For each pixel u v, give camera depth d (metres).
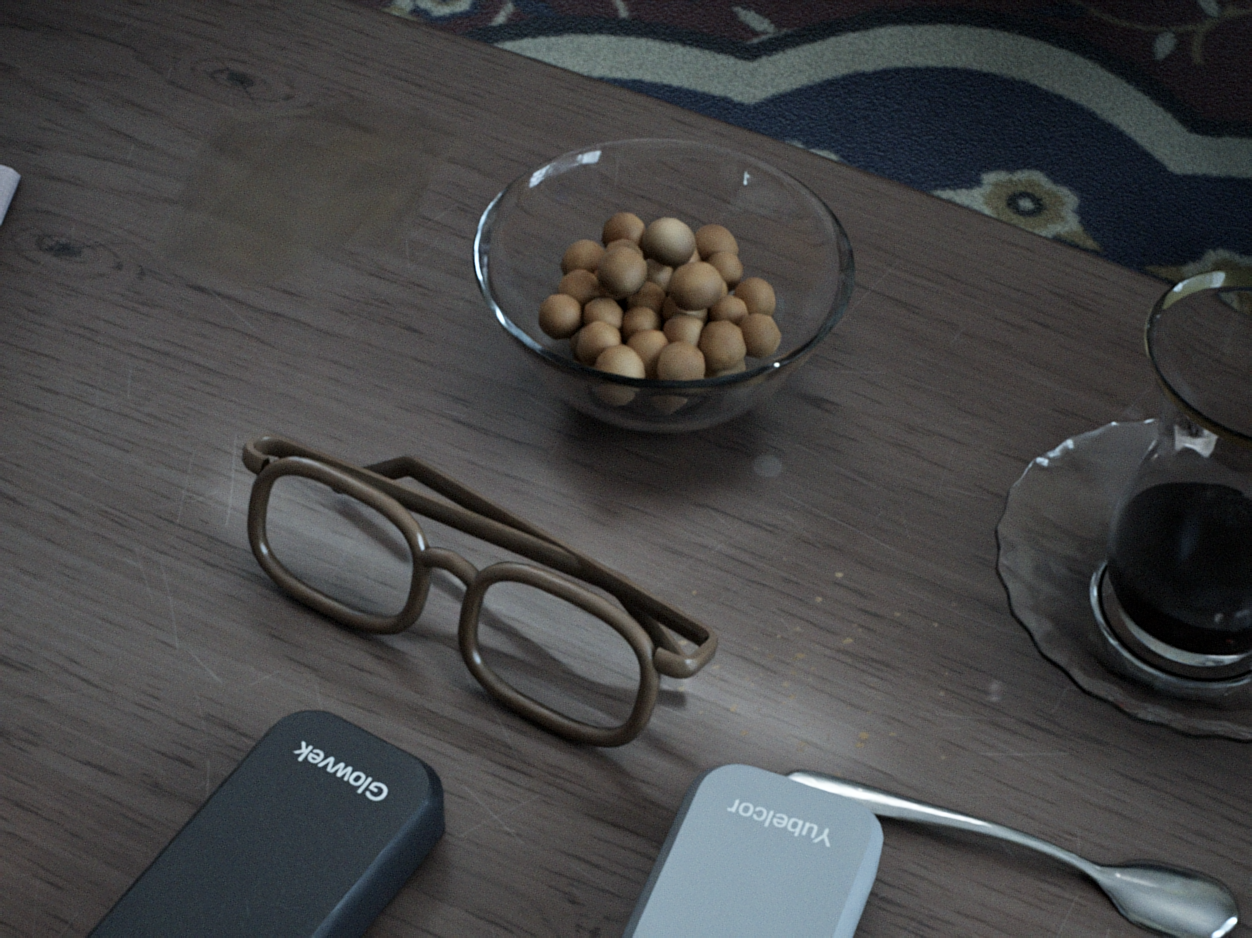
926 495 0.648
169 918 0.540
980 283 0.700
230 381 0.674
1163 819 0.582
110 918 0.540
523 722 0.600
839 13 1.525
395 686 0.607
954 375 0.676
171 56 0.769
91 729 0.599
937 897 0.569
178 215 0.718
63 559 0.633
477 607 0.592
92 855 0.576
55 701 0.604
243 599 0.625
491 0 1.530
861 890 0.548
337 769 0.565
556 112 0.748
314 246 0.708
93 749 0.595
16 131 0.746
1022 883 0.571
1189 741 0.597
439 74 0.761
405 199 0.722
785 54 1.495
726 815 0.557
